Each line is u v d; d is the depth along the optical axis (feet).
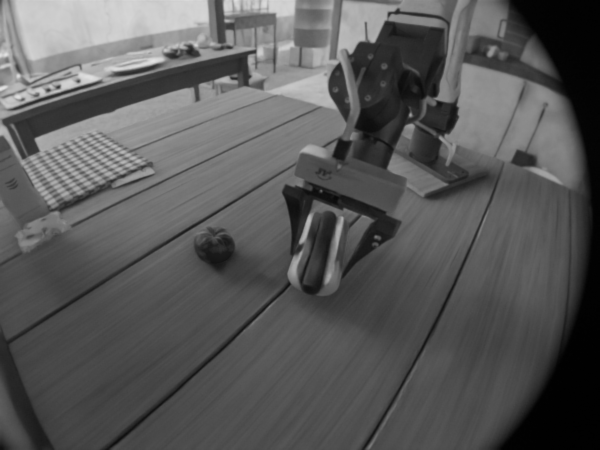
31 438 0.831
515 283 1.201
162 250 1.443
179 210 1.690
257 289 1.247
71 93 4.043
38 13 10.989
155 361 1.015
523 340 0.989
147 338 1.085
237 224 1.578
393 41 0.965
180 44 5.575
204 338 1.082
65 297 1.233
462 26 1.282
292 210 1.086
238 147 2.291
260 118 2.744
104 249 1.459
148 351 1.045
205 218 1.636
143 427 0.846
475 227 1.500
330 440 0.808
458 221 1.542
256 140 2.380
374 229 0.889
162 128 2.637
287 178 1.921
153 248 1.457
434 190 1.720
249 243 1.463
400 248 1.405
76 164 2.134
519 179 1.861
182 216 1.646
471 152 2.164
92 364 1.003
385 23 0.988
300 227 1.180
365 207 0.901
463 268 1.295
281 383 0.949
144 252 1.437
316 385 0.939
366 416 0.854
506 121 5.559
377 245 0.975
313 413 0.871
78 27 12.478
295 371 0.978
